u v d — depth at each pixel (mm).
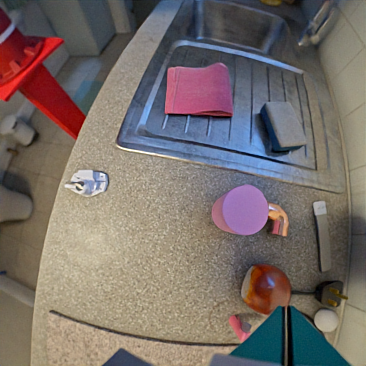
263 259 258
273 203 258
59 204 261
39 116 1311
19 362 382
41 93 412
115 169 284
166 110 322
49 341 184
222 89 321
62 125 580
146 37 390
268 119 308
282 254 261
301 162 315
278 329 59
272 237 268
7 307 648
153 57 361
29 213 1048
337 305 216
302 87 377
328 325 192
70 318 206
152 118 320
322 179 301
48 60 1309
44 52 318
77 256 240
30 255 986
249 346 53
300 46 429
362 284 217
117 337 201
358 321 194
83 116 644
